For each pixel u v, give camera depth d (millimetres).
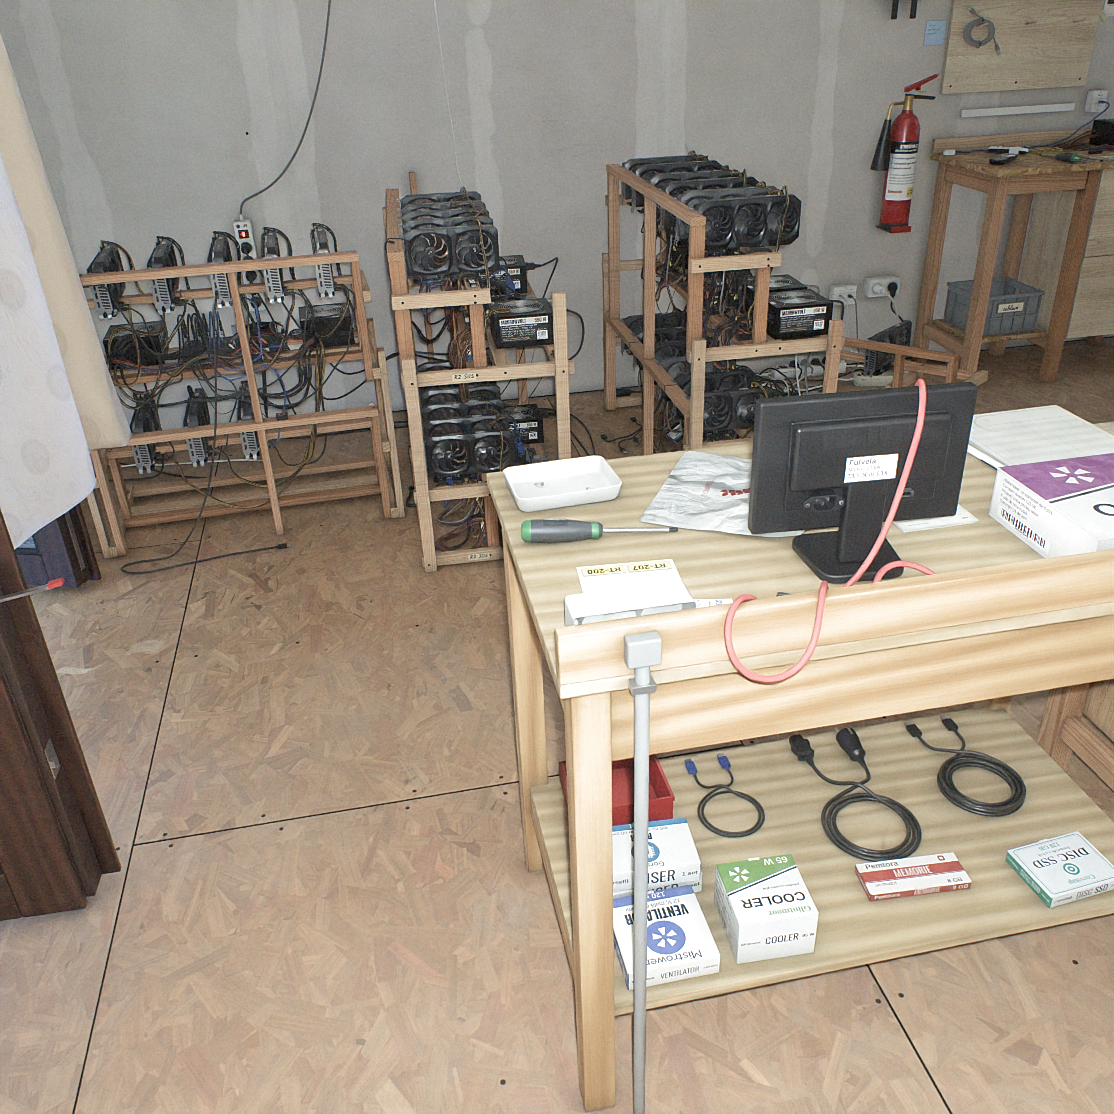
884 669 1156
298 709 2258
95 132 3204
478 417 2825
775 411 1124
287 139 3324
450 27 3265
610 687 1051
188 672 2397
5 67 2197
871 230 3878
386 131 3372
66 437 2436
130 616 2625
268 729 2199
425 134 3401
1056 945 1644
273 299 2737
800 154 3686
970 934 1427
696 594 1182
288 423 2842
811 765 1728
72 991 1631
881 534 1161
